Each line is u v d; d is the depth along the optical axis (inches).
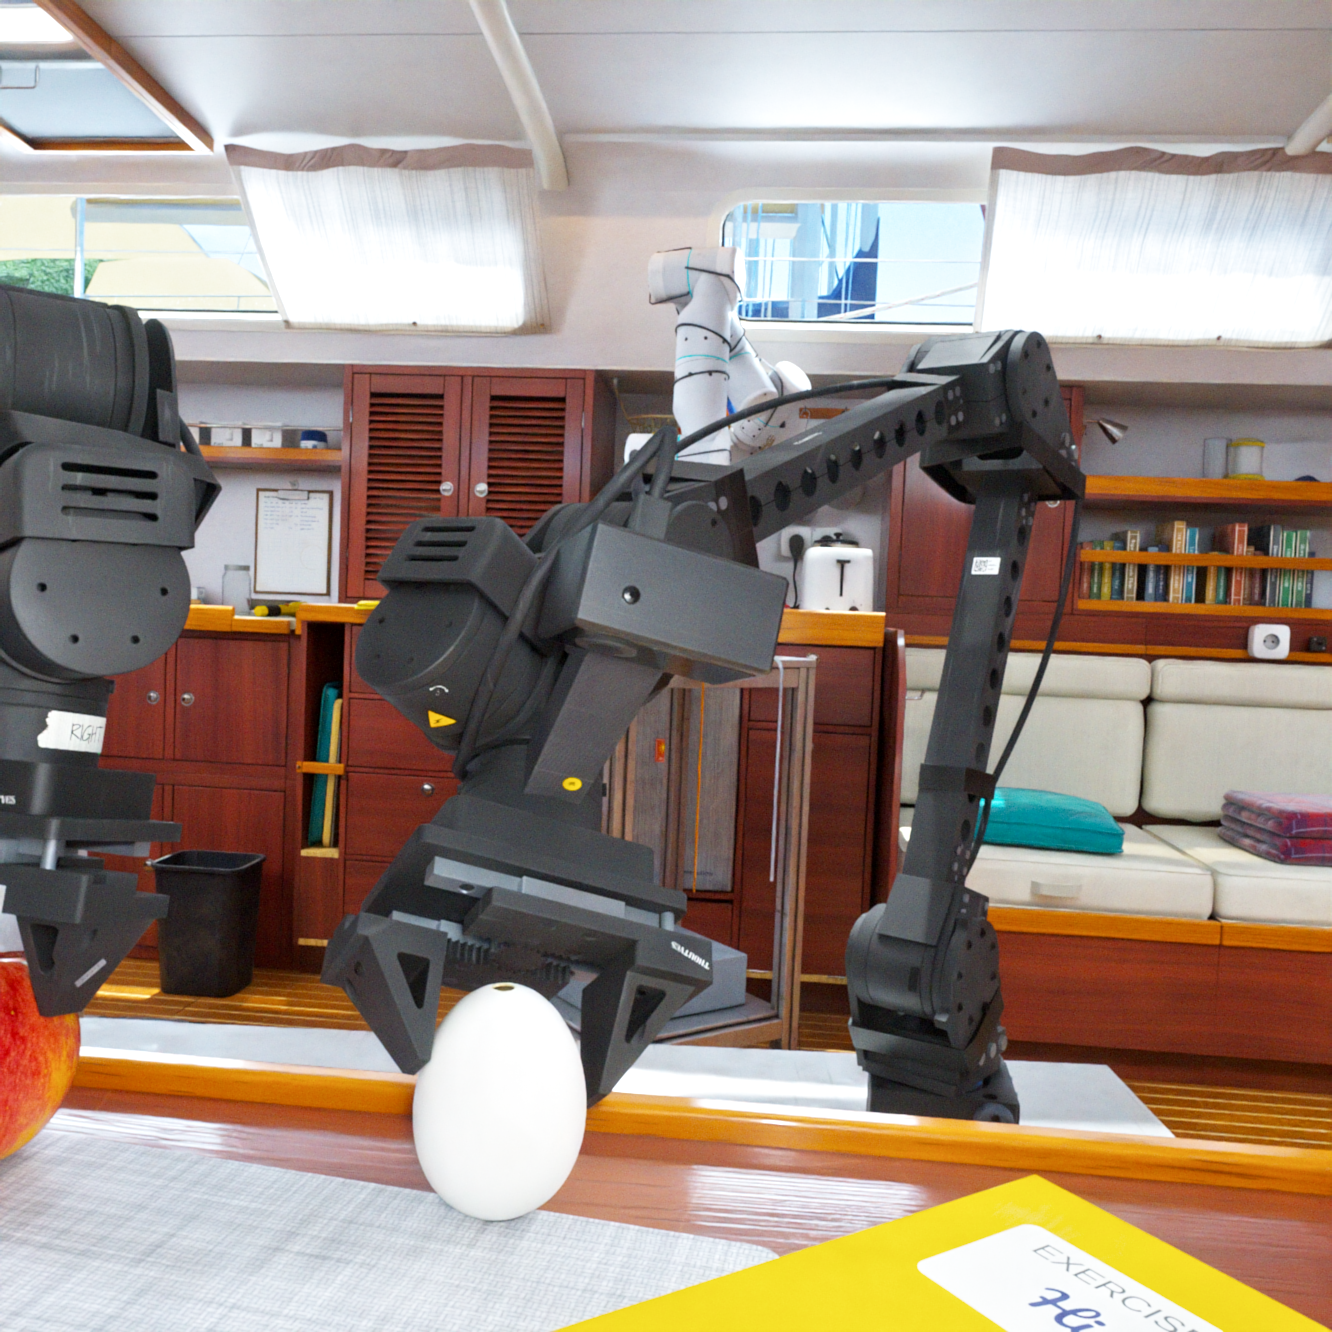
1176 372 113.83
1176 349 112.49
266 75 96.35
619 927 16.83
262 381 135.26
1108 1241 15.91
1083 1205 16.86
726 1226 16.38
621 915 17.08
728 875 108.38
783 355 117.13
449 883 16.49
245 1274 14.60
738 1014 91.53
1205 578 121.24
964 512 119.18
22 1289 14.10
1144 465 127.79
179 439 18.33
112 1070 20.00
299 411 137.06
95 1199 16.22
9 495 14.98
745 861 108.72
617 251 113.54
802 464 24.61
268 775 115.49
